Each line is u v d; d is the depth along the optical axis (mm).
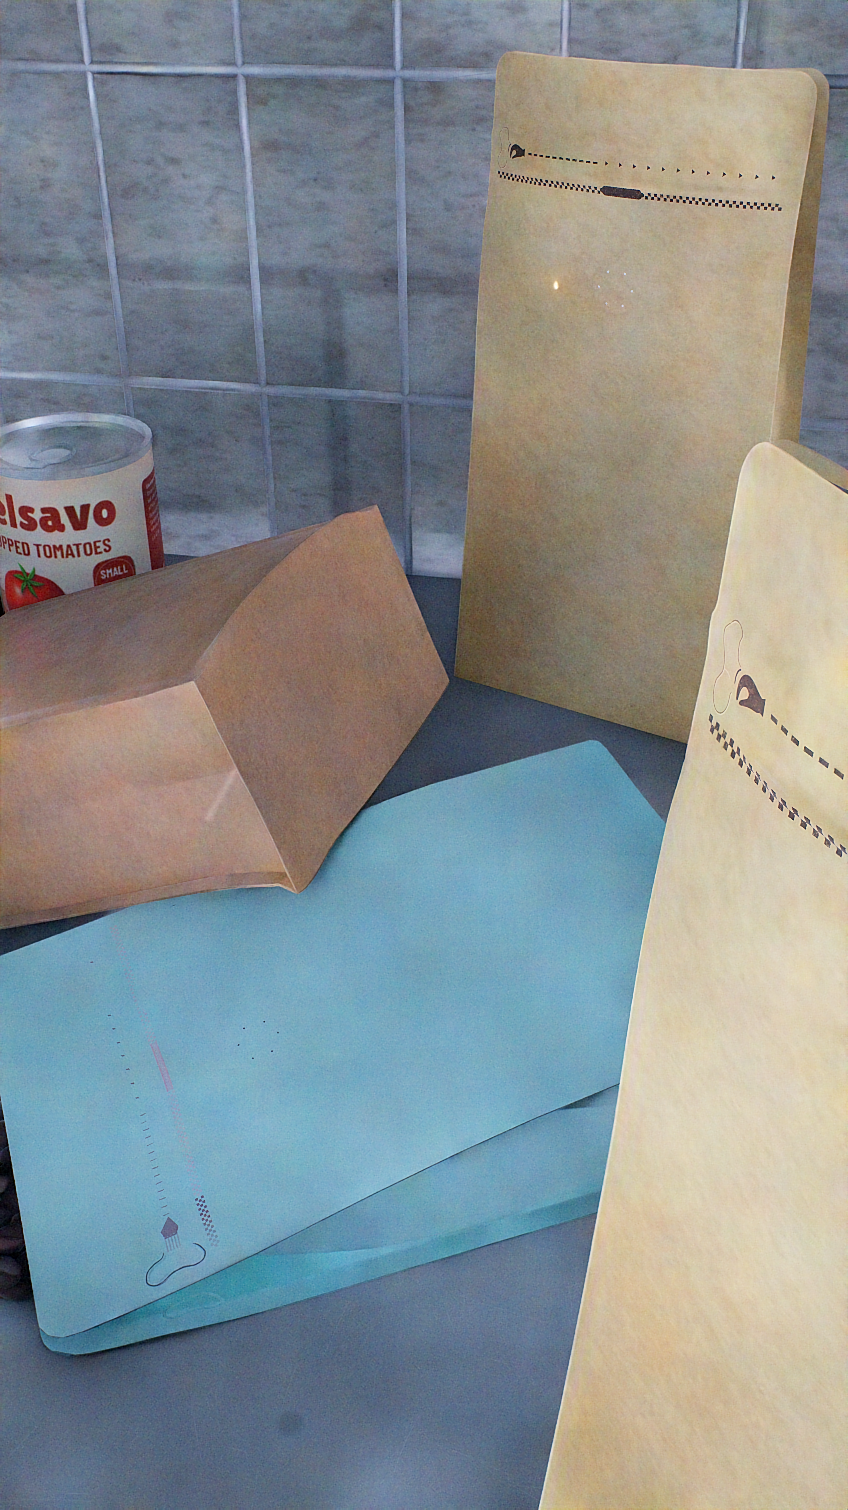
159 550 682
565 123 567
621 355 590
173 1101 425
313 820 464
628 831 470
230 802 451
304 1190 396
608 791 486
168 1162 412
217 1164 408
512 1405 376
